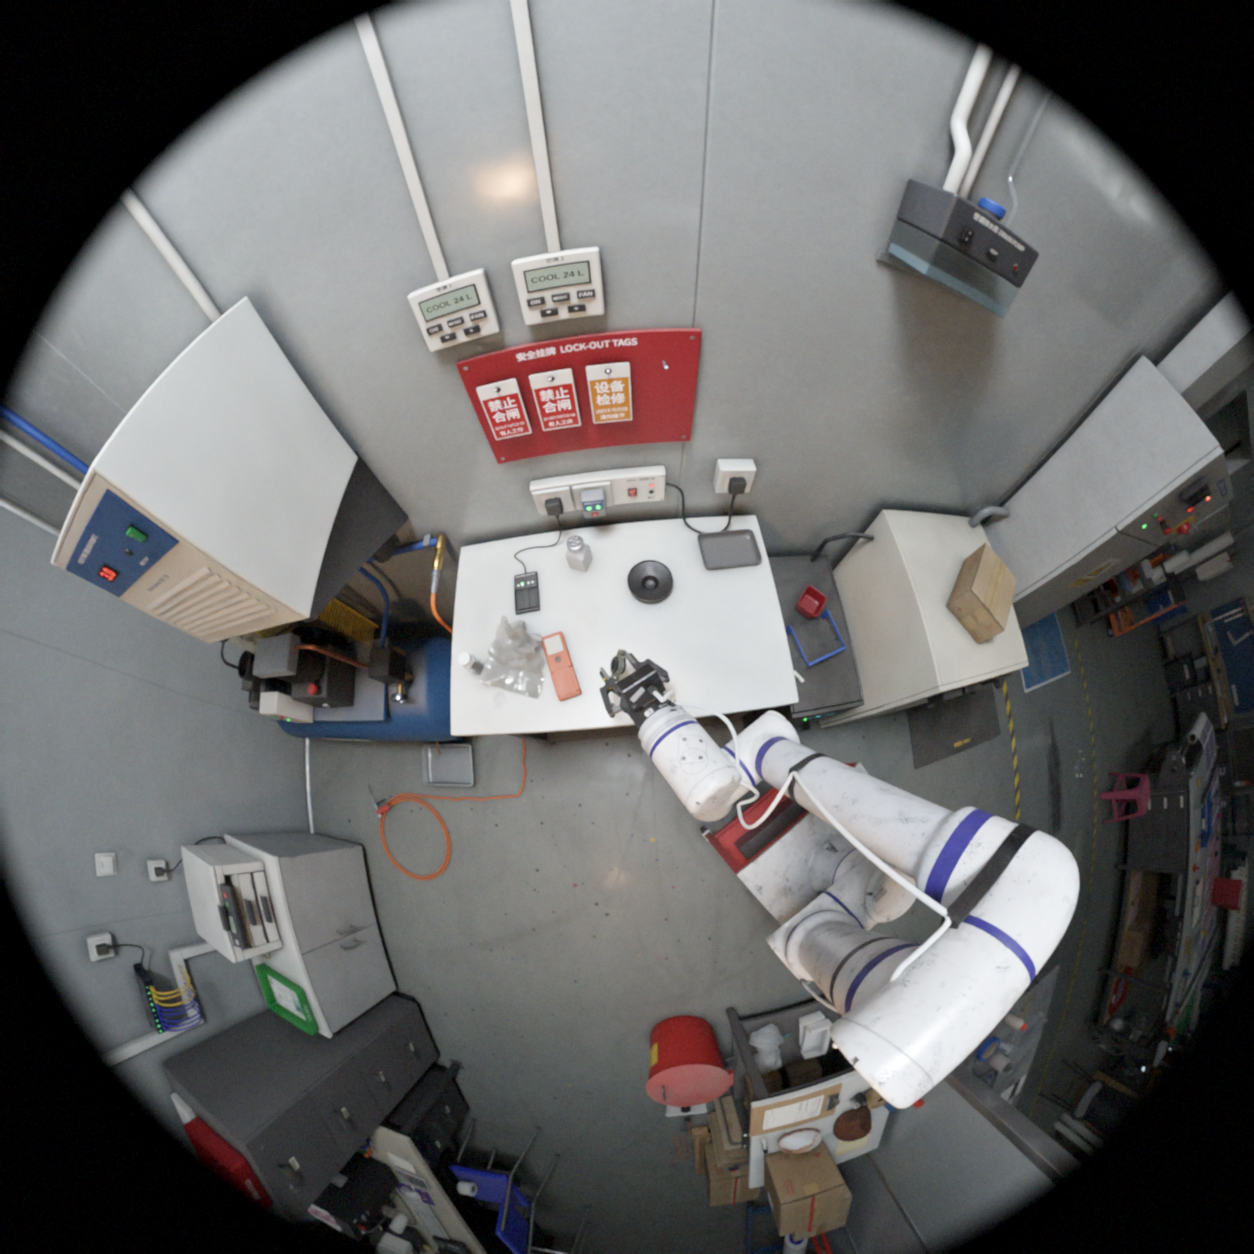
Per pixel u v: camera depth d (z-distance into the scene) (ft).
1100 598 4.809
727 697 2.744
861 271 1.049
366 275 0.817
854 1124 1.120
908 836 0.991
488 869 4.773
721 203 0.817
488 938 4.381
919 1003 0.417
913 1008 0.415
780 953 1.869
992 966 0.363
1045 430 1.683
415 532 2.925
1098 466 1.319
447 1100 2.375
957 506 3.086
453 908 4.522
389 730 3.932
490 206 0.720
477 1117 2.596
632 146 0.531
